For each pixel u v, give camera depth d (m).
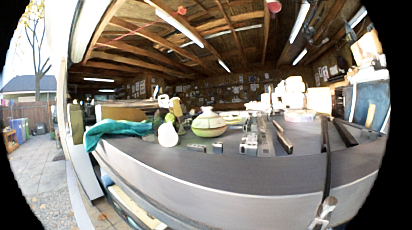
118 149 0.164
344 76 0.995
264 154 0.133
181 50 2.396
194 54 4.117
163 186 0.106
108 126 0.251
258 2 1.821
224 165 0.114
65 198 0.395
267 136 0.201
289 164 0.084
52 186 0.402
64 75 1.244
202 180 0.091
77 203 0.443
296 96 1.220
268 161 0.103
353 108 0.213
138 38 3.125
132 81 3.814
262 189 0.064
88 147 0.190
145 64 2.926
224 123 0.296
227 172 0.099
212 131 0.276
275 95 1.463
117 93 4.571
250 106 1.422
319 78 2.387
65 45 0.847
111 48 2.884
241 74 4.361
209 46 2.244
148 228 0.244
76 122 0.382
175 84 6.039
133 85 3.776
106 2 0.622
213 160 0.129
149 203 0.171
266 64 3.819
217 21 1.492
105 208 0.569
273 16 0.755
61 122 1.178
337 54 1.189
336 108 1.217
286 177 0.067
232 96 4.349
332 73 1.602
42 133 2.011
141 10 1.646
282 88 1.583
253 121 0.342
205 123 0.283
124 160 0.152
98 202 0.606
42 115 2.283
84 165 0.614
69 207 0.330
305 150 0.128
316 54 1.905
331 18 0.539
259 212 0.056
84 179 0.568
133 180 0.145
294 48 2.060
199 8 2.247
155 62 4.739
